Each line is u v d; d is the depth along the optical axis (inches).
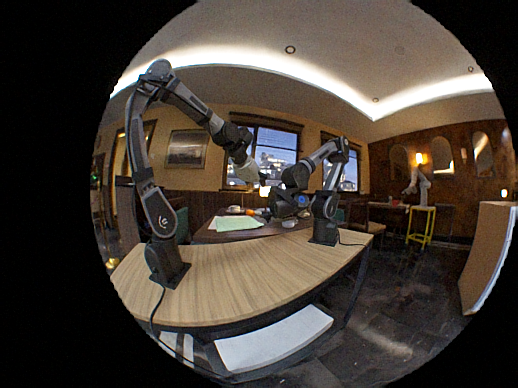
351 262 12.27
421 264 35.09
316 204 16.76
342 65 41.25
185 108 5.88
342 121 88.44
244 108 66.08
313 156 15.12
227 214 32.15
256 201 71.03
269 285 7.13
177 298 2.51
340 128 100.83
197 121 8.00
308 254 12.70
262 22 14.55
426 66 17.62
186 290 3.65
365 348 8.07
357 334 13.65
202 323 2.05
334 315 19.15
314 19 14.99
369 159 126.84
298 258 11.74
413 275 30.42
